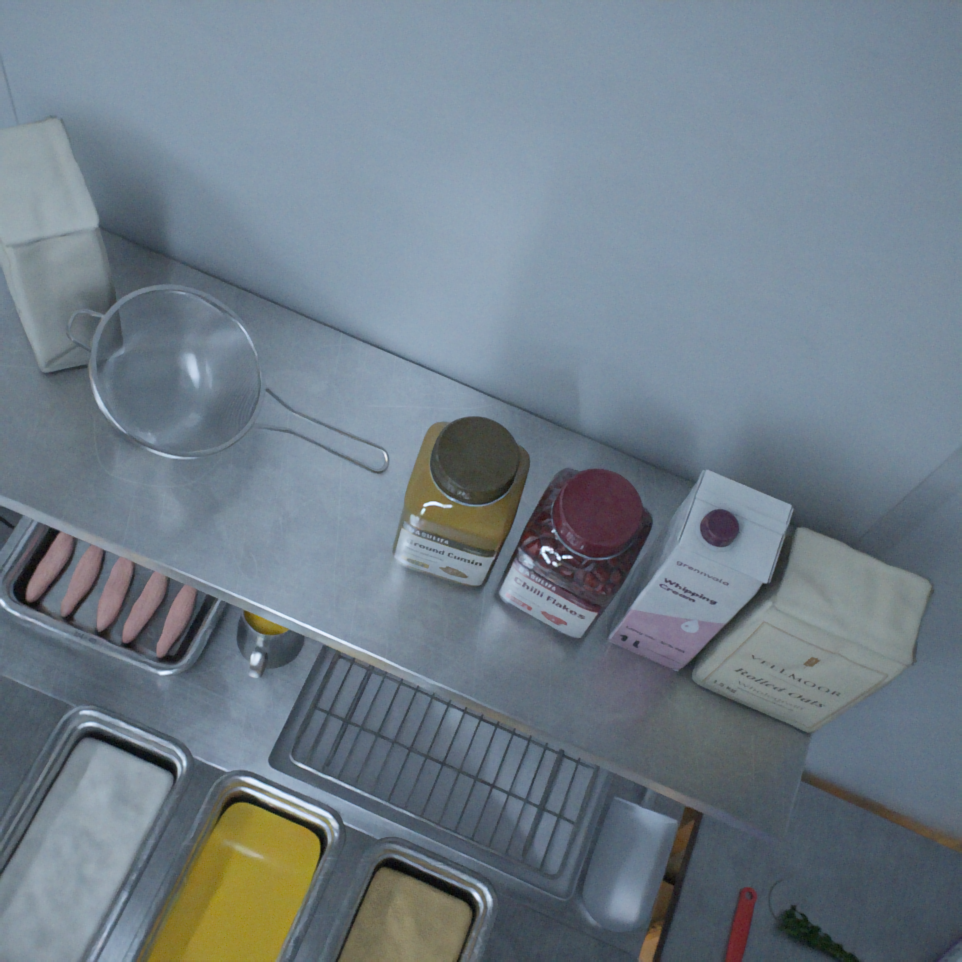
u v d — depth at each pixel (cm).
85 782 164.8
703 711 115.2
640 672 115.8
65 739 163.7
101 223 126.9
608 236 100.0
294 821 167.3
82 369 120.7
